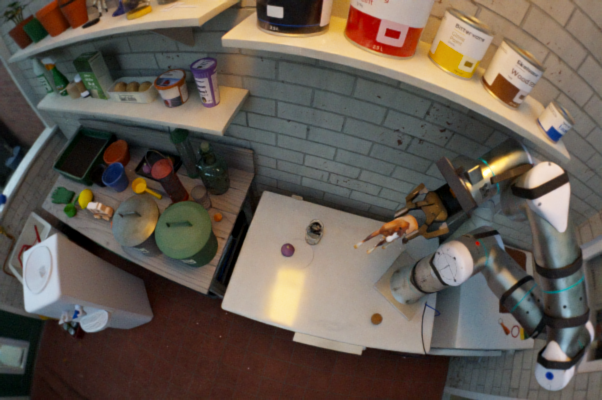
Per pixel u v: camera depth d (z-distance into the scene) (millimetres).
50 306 637
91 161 993
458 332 814
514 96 336
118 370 1236
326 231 1004
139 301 1374
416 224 568
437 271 601
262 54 605
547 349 270
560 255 271
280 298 863
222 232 937
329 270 927
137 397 1165
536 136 338
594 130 370
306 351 1488
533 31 297
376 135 759
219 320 1542
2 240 852
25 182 1030
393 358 1477
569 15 205
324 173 1007
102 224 897
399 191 970
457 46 331
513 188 376
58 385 1010
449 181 440
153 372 1288
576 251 253
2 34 447
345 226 1020
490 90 370
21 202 1016
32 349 1053
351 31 374
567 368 207
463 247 533
